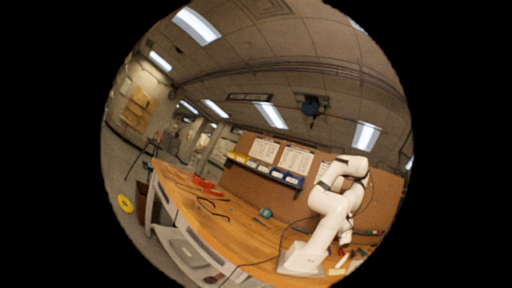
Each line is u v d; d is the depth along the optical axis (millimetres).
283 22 982
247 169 1294
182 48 1927
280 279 213
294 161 1114
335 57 1130
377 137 1882
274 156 1217
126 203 825
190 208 497
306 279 202
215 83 3091
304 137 3884
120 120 2285
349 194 424
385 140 1719
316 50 1201
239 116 4677
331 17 547
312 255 275
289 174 985
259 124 4577
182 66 2688
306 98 2183
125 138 2640
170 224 1141
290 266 279
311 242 325
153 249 562
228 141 5415
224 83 2945
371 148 2351
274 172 996
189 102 5550
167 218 1104
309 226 844
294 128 3652
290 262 289
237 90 3046
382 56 439
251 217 795
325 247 292
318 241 308
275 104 2951
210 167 5384
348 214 389
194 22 1164
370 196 676
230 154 1254
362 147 2597
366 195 703
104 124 1247
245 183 1246
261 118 4035
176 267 550
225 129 5800
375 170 726
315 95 2015
